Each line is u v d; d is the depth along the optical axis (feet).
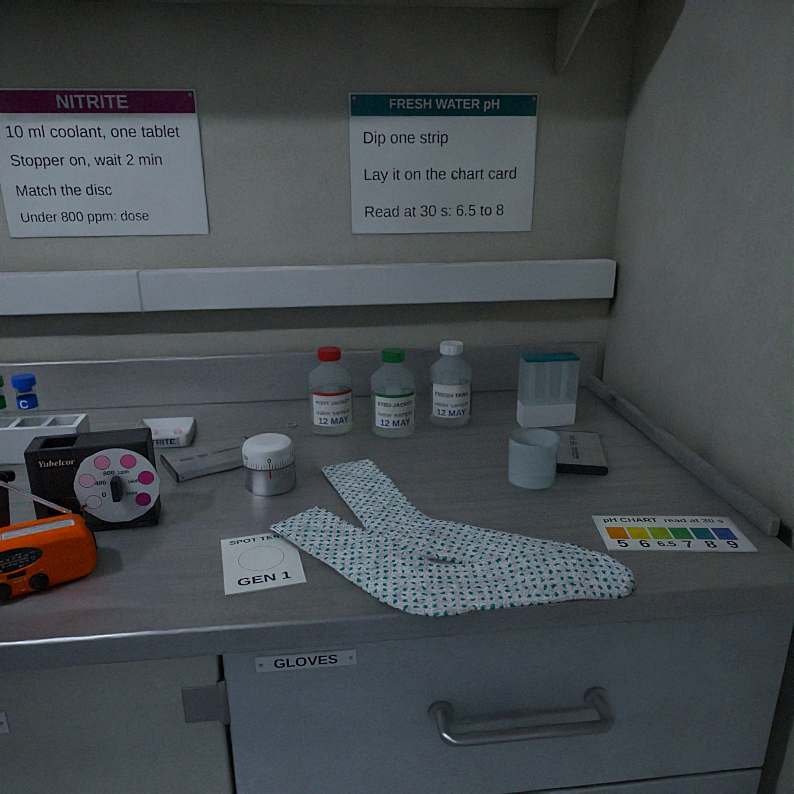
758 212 2.519
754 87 2.511
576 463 2.868
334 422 3.242
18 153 3.257
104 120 3.253
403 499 2.610
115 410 3.628
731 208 2.681
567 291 3.677
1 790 2.136
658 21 3.175
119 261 3.477
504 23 3.325
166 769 2.183
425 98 3.383
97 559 2.276
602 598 2.039
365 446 3.155
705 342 2.902
